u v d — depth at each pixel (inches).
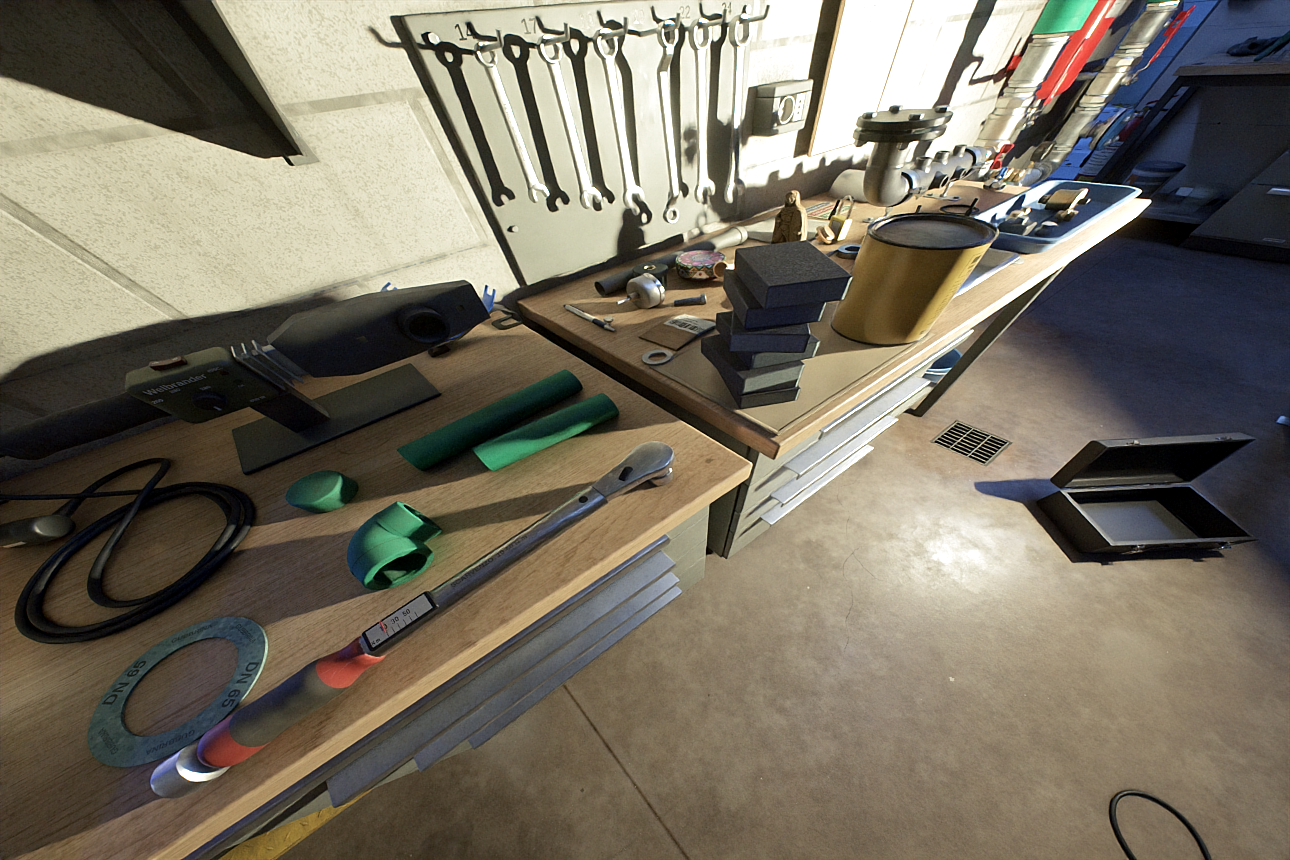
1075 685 35.02
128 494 16.83
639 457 13.69
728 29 23.12
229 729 9.56
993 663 36.66
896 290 17.55
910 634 38.90
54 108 12.97
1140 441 39.58
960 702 34.81
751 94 27.36
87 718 11.14
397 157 18.80
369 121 17.42
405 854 30.87
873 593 41.93
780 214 26.63
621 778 33.03
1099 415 56.86
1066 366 64.79
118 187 14.77
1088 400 59.07
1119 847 28.28
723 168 29.82
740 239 30.70
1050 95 34.85
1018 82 35.03
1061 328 72.19
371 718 10.77
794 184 36.22
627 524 14.20
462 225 22.48
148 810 9.60
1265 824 28.51
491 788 33.24
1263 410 55.10
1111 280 82.54
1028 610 39.58
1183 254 87.86
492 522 14.72
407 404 19.89
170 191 15.55
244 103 15.04
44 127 13.10
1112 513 46.11
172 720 10.93
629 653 39.71
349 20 15.21
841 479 52.57
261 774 9.92
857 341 20.72
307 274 19.90
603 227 27.35
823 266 12.91
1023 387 62.15
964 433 57.04
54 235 14.69
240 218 17.18
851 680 36.61
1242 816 28.87
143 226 15.77
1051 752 32.07
